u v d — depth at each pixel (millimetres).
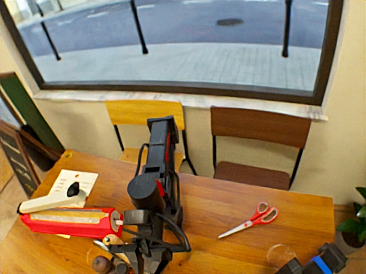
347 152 1033
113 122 1326
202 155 1453
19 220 813
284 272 273
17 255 696
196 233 691
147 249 410
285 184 1071
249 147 1261
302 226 636
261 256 600
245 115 1018
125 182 882
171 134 744
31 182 1355
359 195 1221
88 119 1593
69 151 1071
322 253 415
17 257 690
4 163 2263
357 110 854
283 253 592
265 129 1019
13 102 1815
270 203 717
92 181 910
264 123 1004
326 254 415
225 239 660
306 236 610
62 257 682
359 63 716
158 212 470
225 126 1086
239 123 1054
